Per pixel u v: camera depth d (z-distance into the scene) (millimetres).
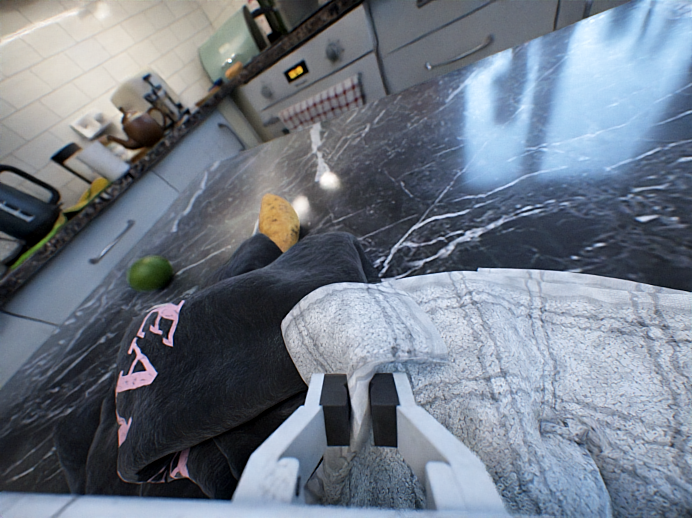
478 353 104
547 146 201
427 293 135
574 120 203
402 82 754
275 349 135
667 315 107
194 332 148
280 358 131
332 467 90
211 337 147
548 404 107
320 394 78
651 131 166
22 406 412
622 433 95
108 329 427
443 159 255
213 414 124
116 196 692
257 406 126
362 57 731
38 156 858
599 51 236
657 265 125
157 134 805
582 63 238
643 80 193
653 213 139
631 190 151
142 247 639
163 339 151
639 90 190
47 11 855
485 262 169
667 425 91
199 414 124
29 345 601
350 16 633
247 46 1115
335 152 398
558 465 84
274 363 131
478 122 263
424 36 645
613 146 173
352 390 80
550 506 71
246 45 1113
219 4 1230
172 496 148
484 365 100
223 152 993
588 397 105
